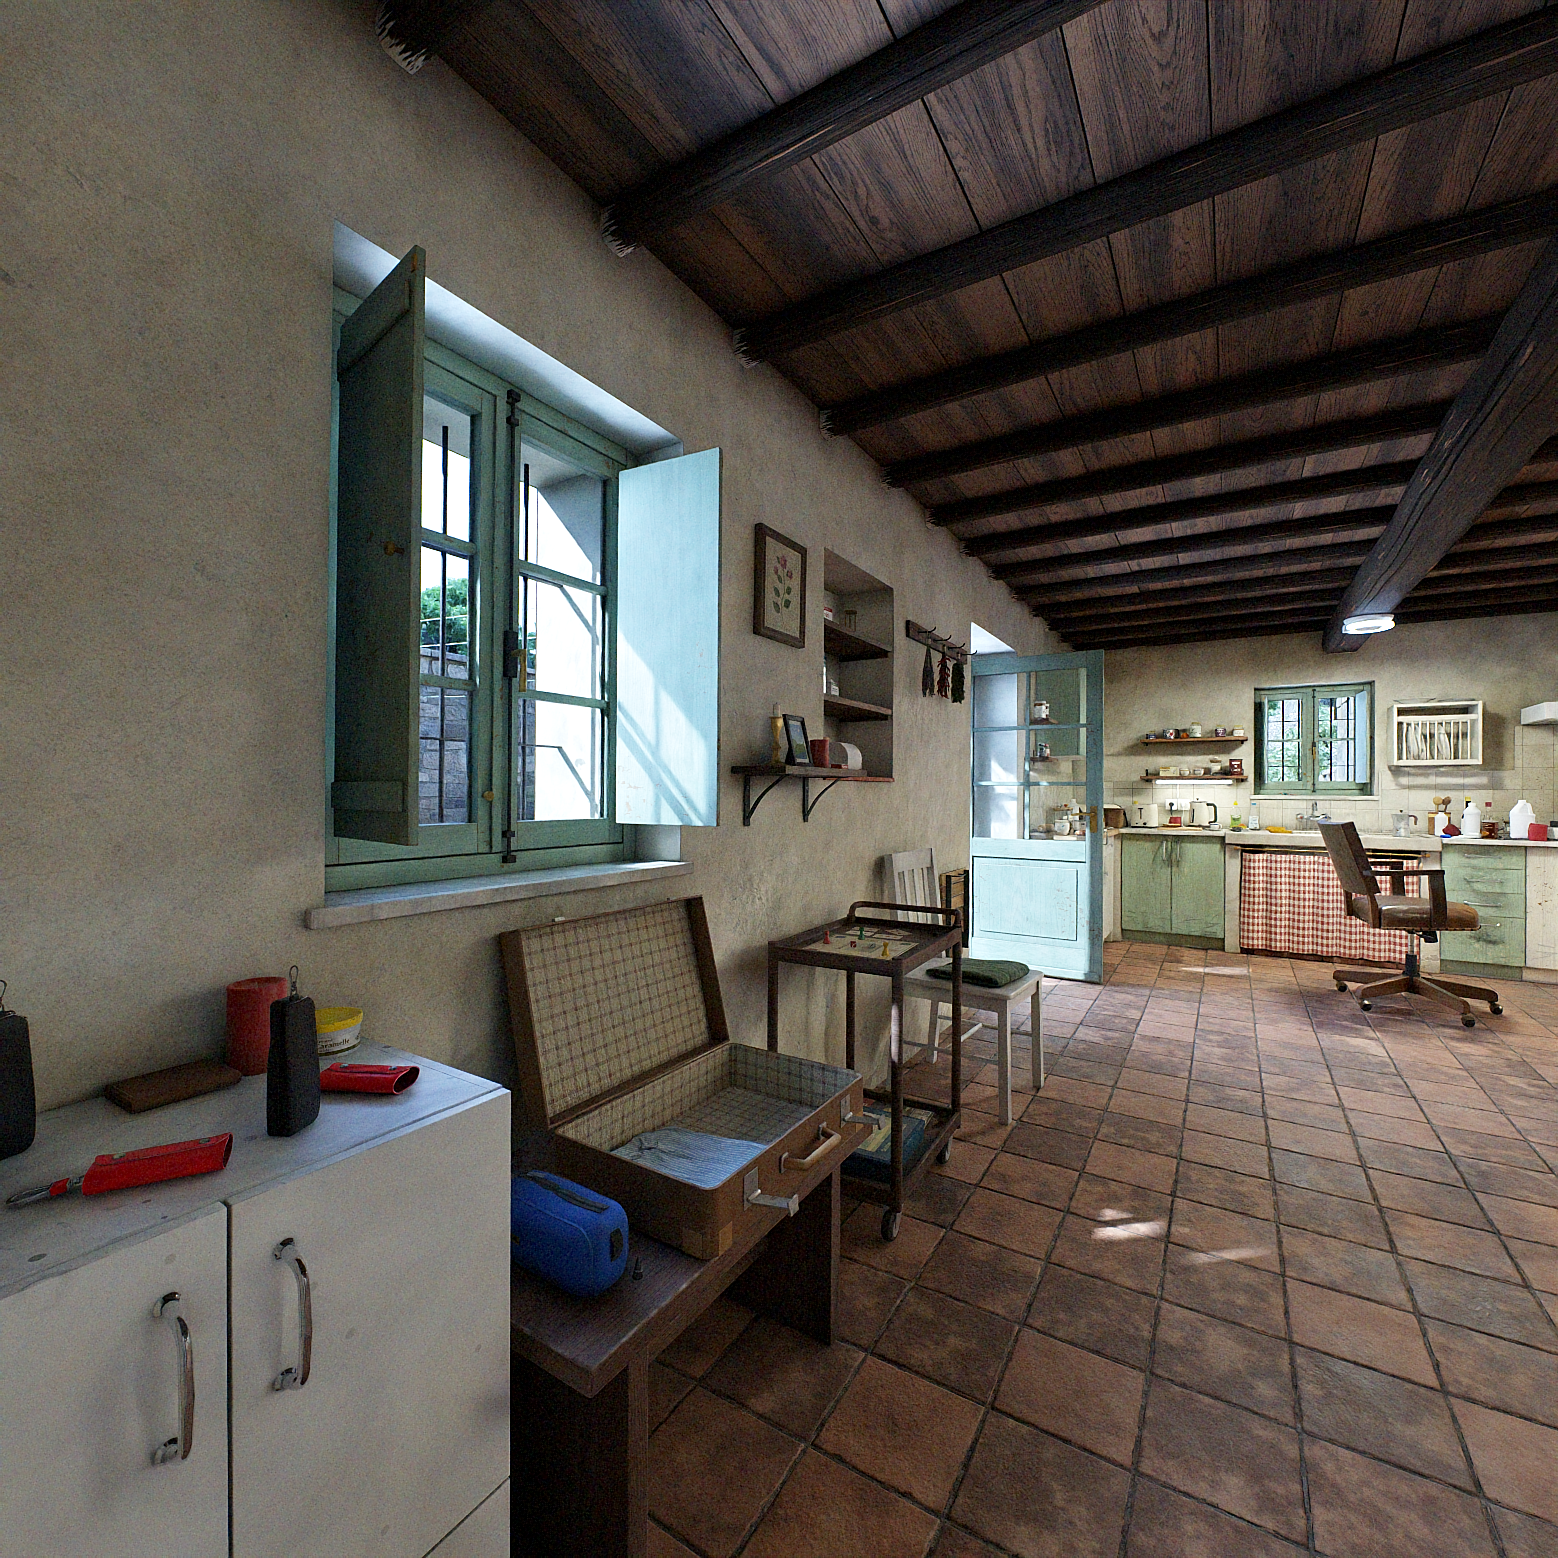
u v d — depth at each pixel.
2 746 0.808
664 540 1.753
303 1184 0.710
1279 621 5.061
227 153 0.987
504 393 1.553
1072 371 2.200
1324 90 1.299
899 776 3.030
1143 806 5.712
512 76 1.288
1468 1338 1.516
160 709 0.931
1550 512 3.239
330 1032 1.010
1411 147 1.413
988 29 1.141
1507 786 4.859
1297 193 1.528
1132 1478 1.211
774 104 1.341
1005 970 2.656
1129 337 1.935
